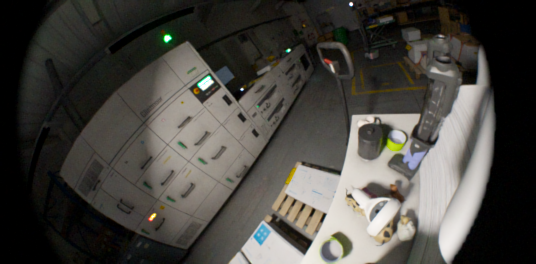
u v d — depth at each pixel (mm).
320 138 1457
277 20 5290
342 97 612
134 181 789
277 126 2190
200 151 1271
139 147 857
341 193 281
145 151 894
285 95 2288
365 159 283
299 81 2660
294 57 2549
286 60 2331
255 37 4308
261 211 1168
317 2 4353
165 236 884
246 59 4048
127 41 839
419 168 143
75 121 509
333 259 155
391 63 1319
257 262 529
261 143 1868
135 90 823
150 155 925
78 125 543
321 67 3181
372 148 239
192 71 1191
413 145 129
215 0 1485
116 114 708
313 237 681
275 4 4961
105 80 1467
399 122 268
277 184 1346
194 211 1171
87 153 478
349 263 124
